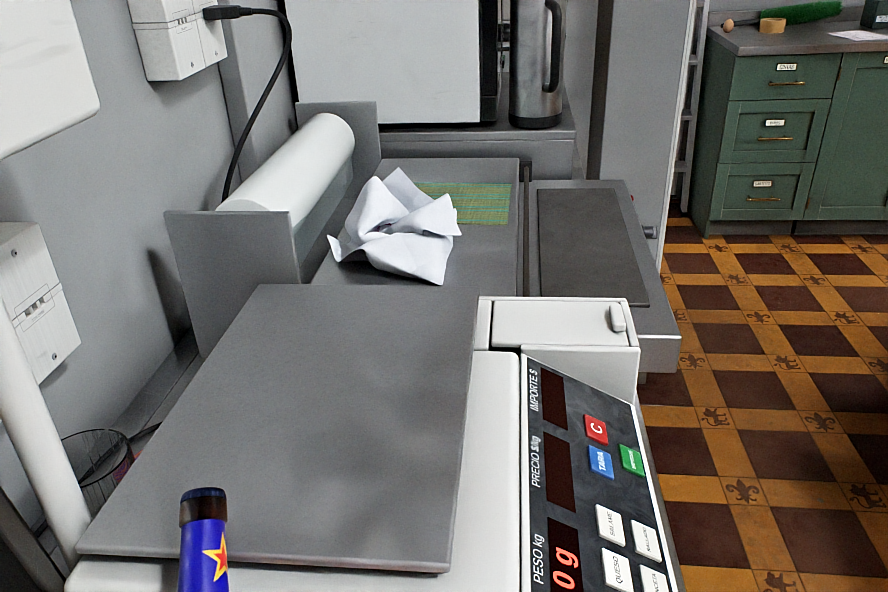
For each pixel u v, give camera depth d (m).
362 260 0.834
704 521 1.732
